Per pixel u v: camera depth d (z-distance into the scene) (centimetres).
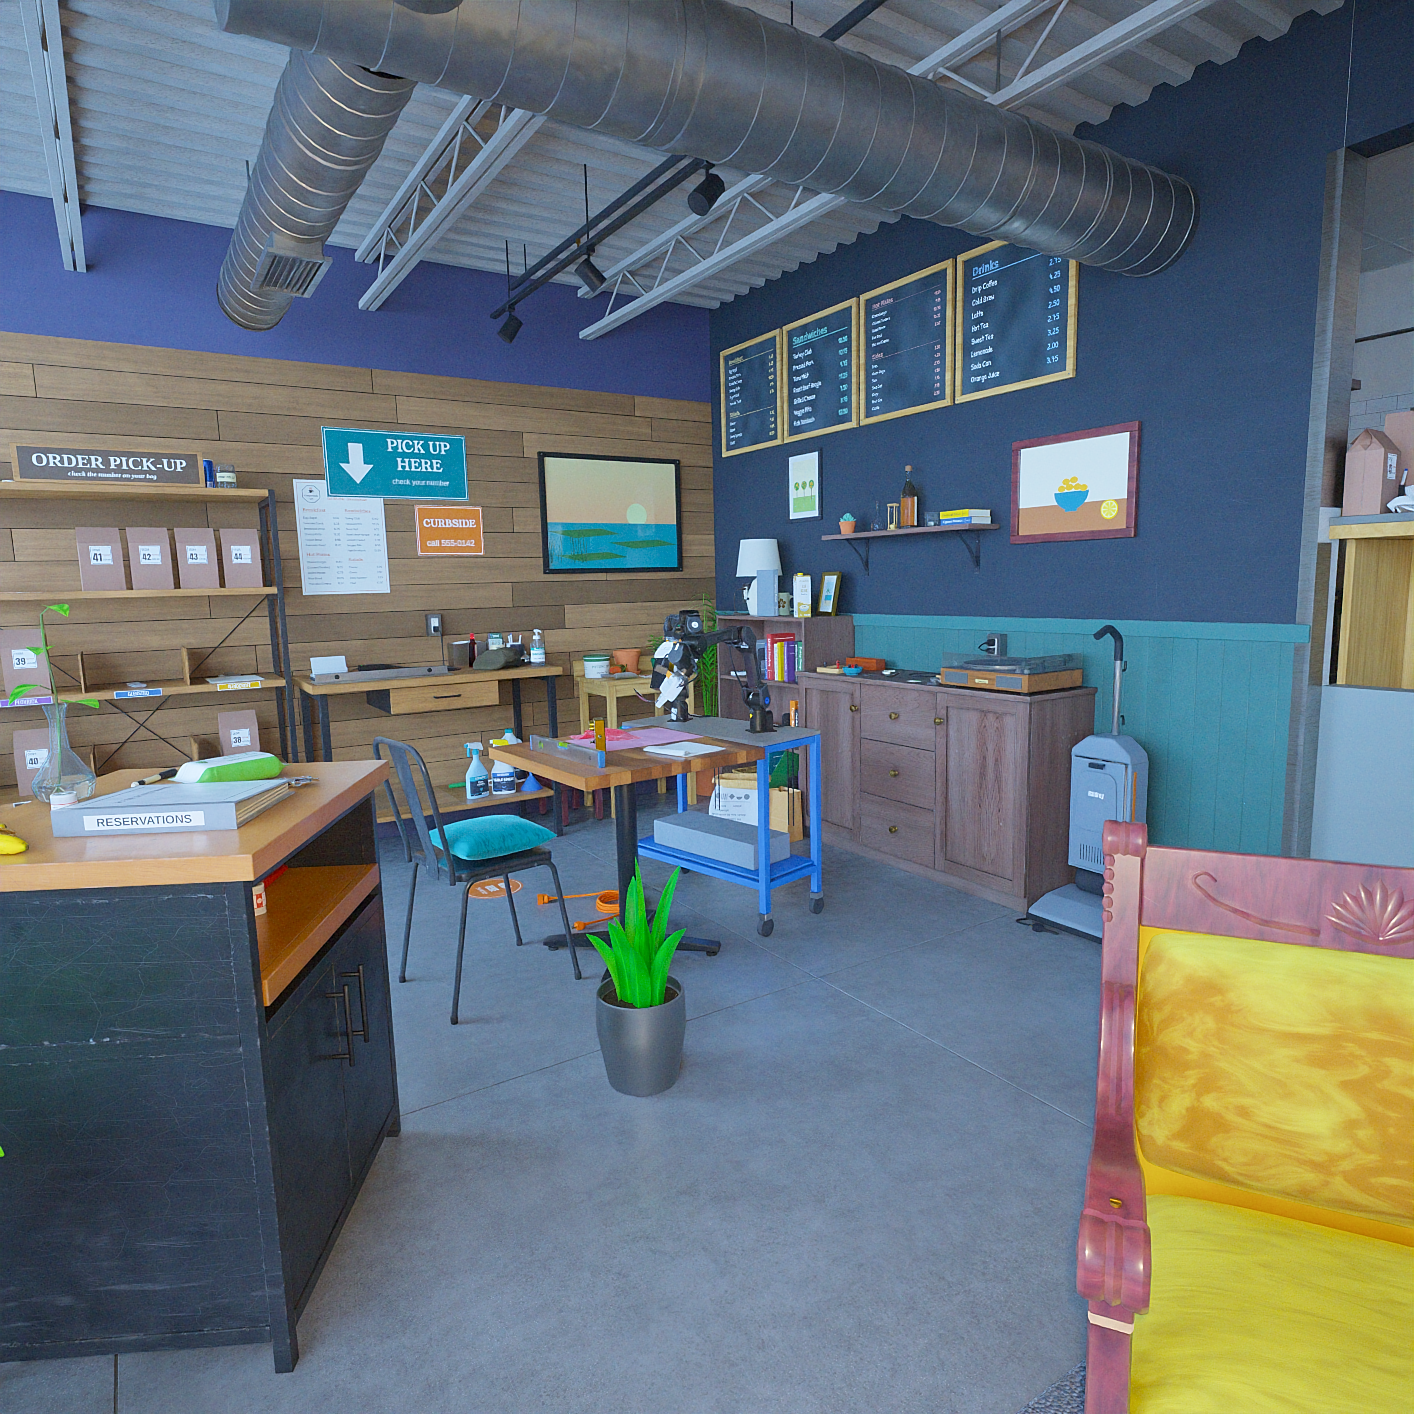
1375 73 263.0
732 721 373.9
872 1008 278.1
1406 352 512.2
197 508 420.0
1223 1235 116.9
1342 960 127.2
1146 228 297.1
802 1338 157.7
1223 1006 130.7
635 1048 228.4
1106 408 343.2
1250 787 312.1
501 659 455.4
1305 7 273.8
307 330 437.2
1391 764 285.0
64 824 150.1
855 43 283.9
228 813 152.2
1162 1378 99.3
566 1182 200.4
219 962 143.1
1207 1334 102.5
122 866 136.6
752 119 214.9
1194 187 308.5
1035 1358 152.5
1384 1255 113.0
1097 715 359.0
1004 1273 171.2
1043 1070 240.7
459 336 476.5
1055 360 358.3
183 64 288.6
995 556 393.2
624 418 532.9
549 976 306.2
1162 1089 134.7
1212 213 304.4
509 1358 155.1
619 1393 147.9
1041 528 370.8
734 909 364.2
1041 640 377.6
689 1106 228.3
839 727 430.2
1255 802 311.2
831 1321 161.1
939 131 240.8
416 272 461.5
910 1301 165.1
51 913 140.2
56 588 394.4
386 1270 175.9
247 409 426.8
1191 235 309.2
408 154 345.0
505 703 511.5
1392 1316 103.4
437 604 484.8
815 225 430.2
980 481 396.0
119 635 408.7
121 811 150.6
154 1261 149.3
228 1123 146.9
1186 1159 132.5
